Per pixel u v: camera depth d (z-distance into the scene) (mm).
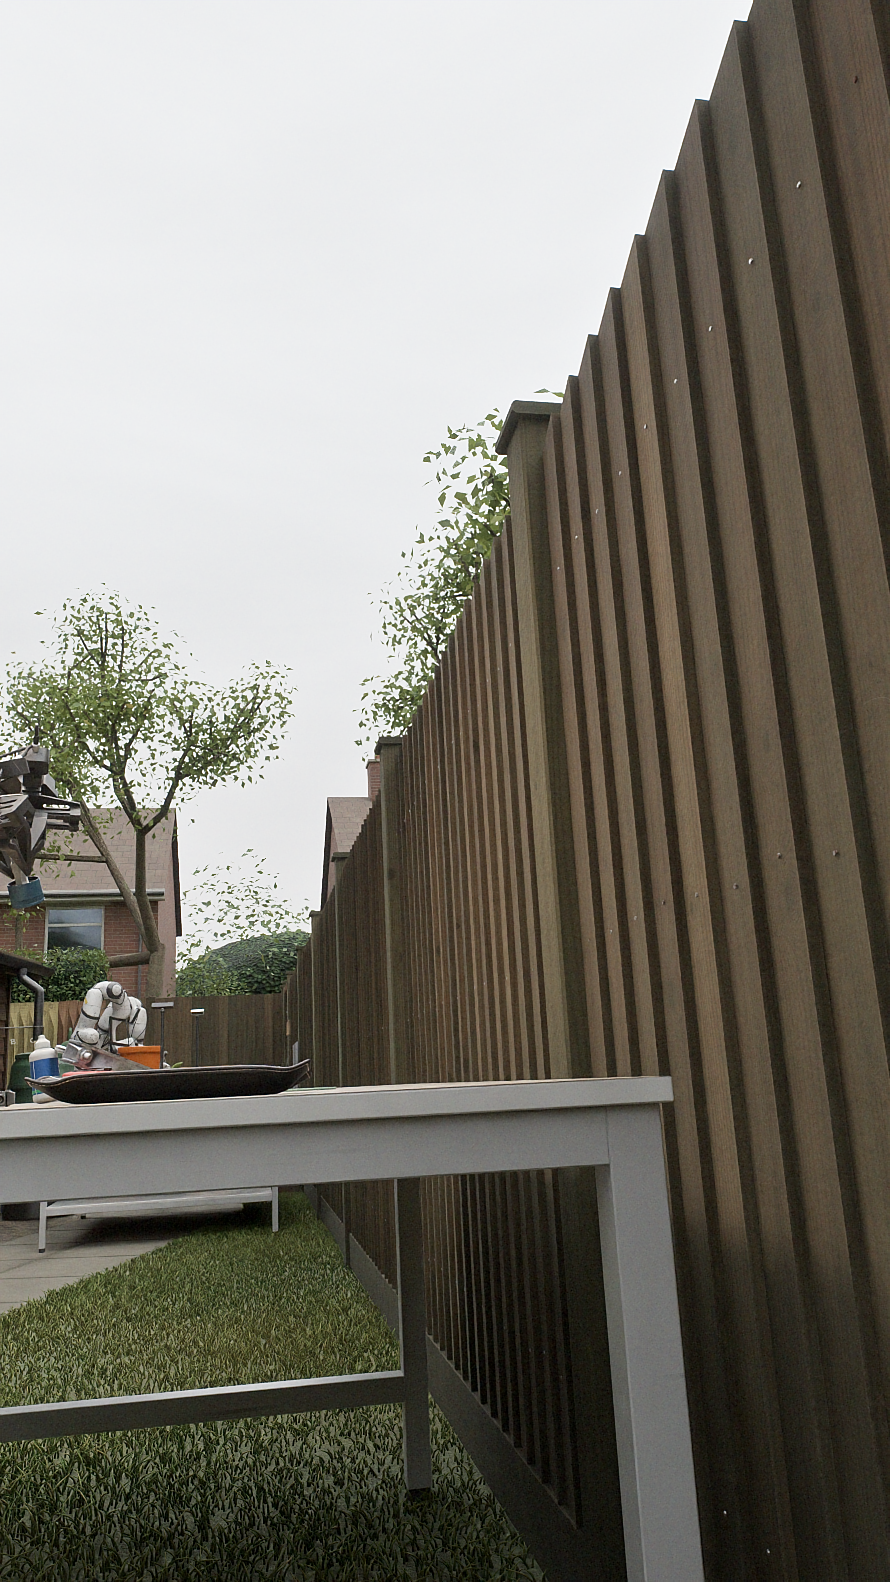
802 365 986
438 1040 2754
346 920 5088
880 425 867
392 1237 3594
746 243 1080
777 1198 1016
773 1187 1026
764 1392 1036
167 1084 1042
